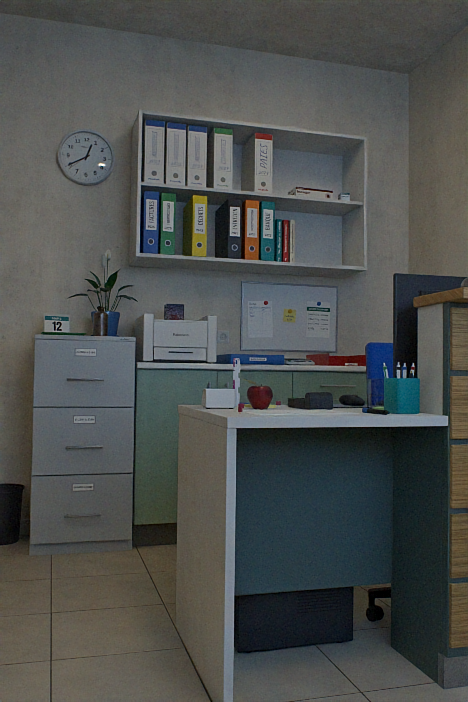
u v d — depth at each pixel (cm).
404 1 332.5
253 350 378.1
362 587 263.6
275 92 388.3
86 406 309.3
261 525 194.3
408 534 196.7
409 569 195.7
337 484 201.3
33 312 347.4
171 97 371.2
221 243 358.3
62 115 354.6
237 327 377.4
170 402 322.2
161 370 321.5
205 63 377.3
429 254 385.9
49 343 305.6
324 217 392.3
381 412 178.9
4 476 340.9
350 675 185.1
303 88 393.3
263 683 179.7
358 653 200.0
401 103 410.9
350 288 397.3
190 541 200.2
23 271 346.7
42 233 349.9
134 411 323.1
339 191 395.5
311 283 390.6
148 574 277.0
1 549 312.4
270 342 381.4
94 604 239.7
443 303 181.8
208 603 176.1
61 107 354.6
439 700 171.0
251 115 383.8
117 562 294.0
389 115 408.3
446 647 176.4
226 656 159.8
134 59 366.2
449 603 176.3
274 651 200.8
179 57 373.2
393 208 407.0
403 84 411.7
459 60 360.5
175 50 372.7
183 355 325.7
